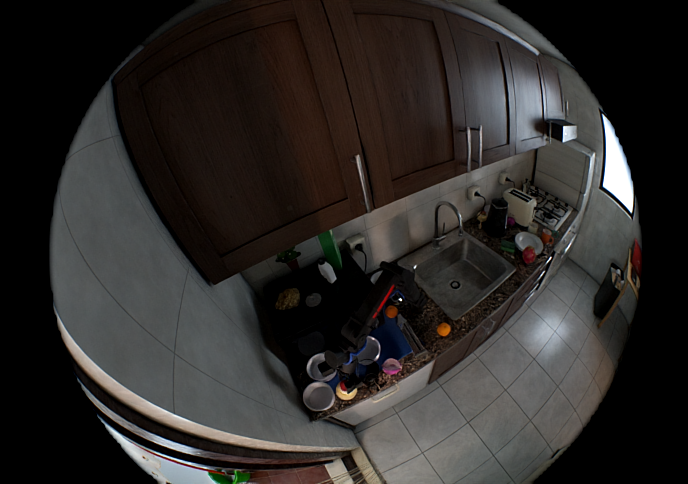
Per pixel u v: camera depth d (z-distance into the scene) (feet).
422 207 3.915
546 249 3.409
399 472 3.224
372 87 1.479
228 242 1.753
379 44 1.269
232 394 1.283
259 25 0.862
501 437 3.033
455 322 3.020
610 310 2.896
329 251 2.984
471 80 1.696
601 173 3.218
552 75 1.994
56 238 0.229
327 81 1.336
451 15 1.111
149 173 1.129
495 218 3.891
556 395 3.032
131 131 0.874
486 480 2.211
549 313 4.916
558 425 2.267
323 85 1.346
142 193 1.148
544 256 3.310
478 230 4.380
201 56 0.852
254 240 1.828
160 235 1.298
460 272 4.367
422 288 3.660
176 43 0.640
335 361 2.022
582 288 4.825
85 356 0.291
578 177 3.462
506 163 4.315
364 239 3.551
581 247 5.193
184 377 0.908
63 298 0.246
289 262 3.397
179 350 1.003
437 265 4.369
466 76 1.651
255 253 1.893
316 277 3.215
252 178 1.567
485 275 4.107
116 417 0.374
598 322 3.590
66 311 0.248
